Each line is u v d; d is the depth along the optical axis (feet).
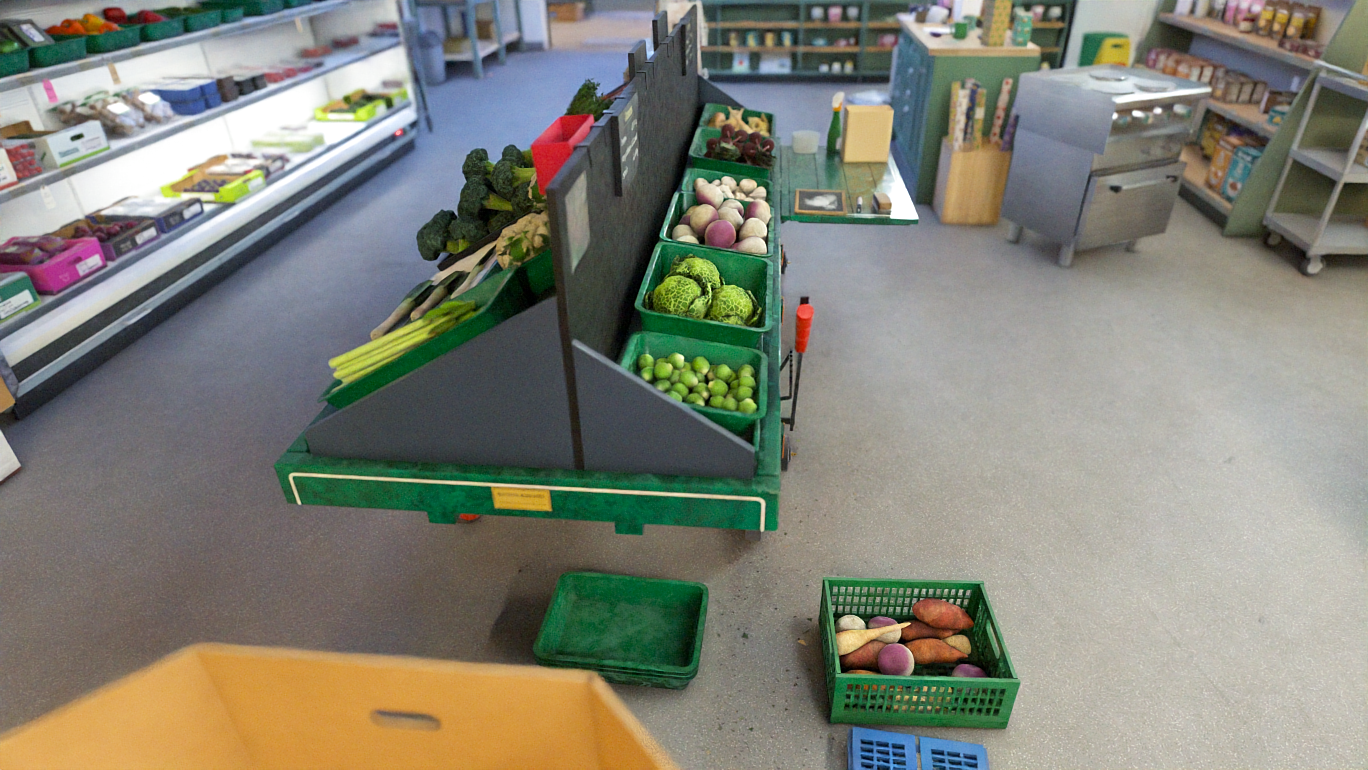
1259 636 6.660
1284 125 13.236
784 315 11.854
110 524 8.050
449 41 28.612
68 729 3.145
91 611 7.062
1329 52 12.613
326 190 15.982
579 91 8.221
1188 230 14.589
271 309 12.255
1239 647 6.566
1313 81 12.851
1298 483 8.361
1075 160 12.402
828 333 11.350
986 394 9.919
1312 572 7.273
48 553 7.702
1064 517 7.955
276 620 6.946
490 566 7.474
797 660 6.512
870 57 26.043
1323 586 7.126
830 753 5.803
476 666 3.277
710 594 7.139
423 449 4.848
